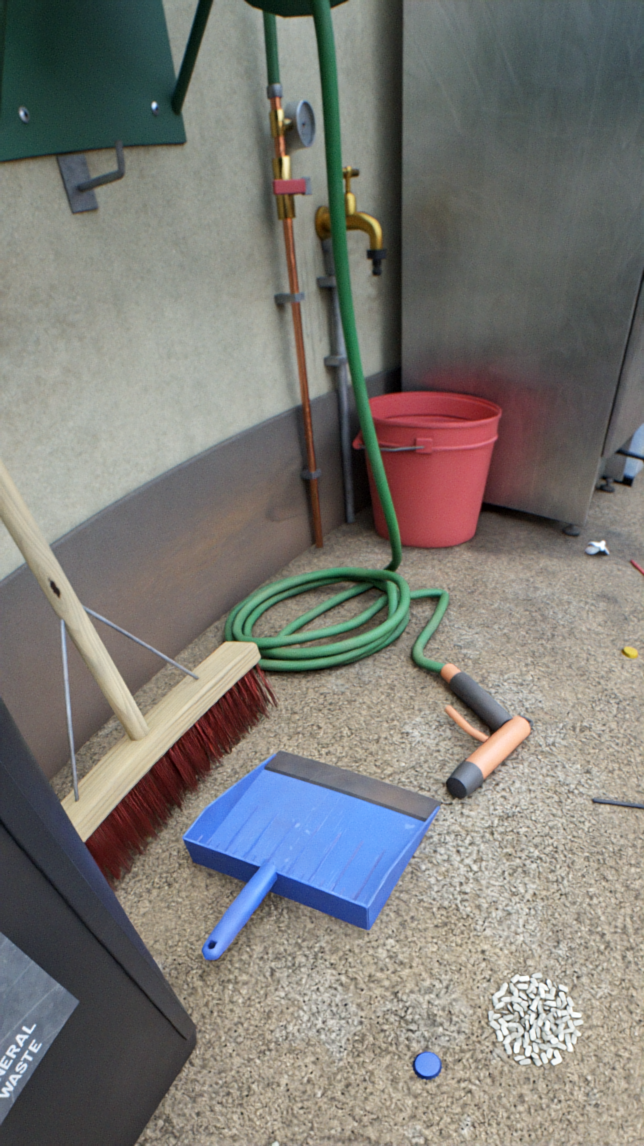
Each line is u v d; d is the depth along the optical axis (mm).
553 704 734
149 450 549
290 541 882
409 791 687
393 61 326
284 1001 603
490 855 648
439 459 728
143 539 631
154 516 619
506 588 850
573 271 485
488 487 905
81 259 317
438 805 675
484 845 653
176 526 661
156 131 261
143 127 252
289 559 912
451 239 500
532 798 675
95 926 338
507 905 625
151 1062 509
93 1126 461
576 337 574
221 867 650
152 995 448
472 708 720
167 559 688
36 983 314
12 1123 352
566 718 723
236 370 555
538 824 660
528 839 653
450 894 633
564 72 275
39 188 246
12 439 408
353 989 602
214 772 722
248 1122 564
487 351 652
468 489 797
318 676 779
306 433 712
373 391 777
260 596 827
